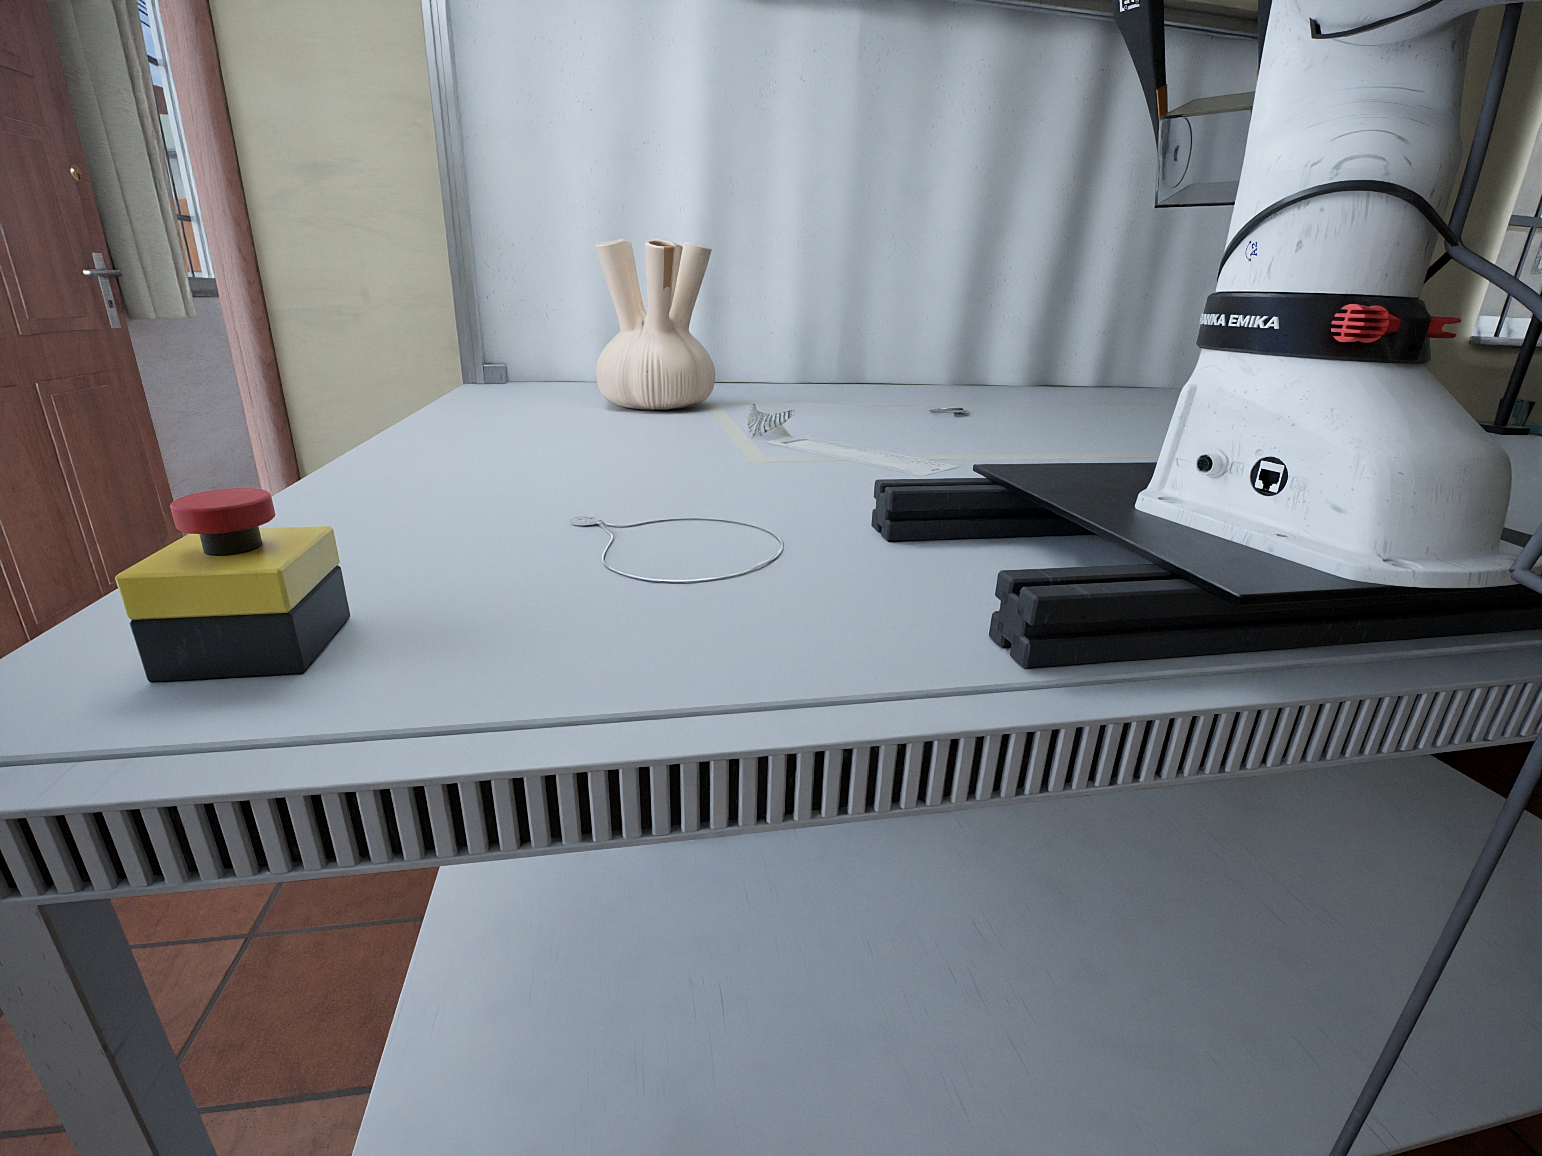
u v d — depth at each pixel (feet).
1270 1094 2.571
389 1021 3.542
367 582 1.490
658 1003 2.860
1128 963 3.093
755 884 3.465
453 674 1.146
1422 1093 2.575
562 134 4.419
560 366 4.910
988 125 4.835
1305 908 3.398
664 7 4.292
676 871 3.528
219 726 0.989
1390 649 1.329
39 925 1.032
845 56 4.538
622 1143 2.374
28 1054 1.107
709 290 4.869
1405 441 1.244
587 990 2.904
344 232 4.688
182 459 9.421
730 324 5.020
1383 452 1.241
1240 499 1.476
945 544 1.835
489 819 0.971
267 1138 3.018
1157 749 1.147
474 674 1.148
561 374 4.929
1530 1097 2.560
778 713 1.086
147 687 1.078
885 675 1.185
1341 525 1.297
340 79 4.394
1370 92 1.374
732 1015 2.822
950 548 1.806
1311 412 1.339
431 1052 2.639
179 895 4.222
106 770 0.906
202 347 9.946
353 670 1.147
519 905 3.299
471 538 1.772
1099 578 1.269
